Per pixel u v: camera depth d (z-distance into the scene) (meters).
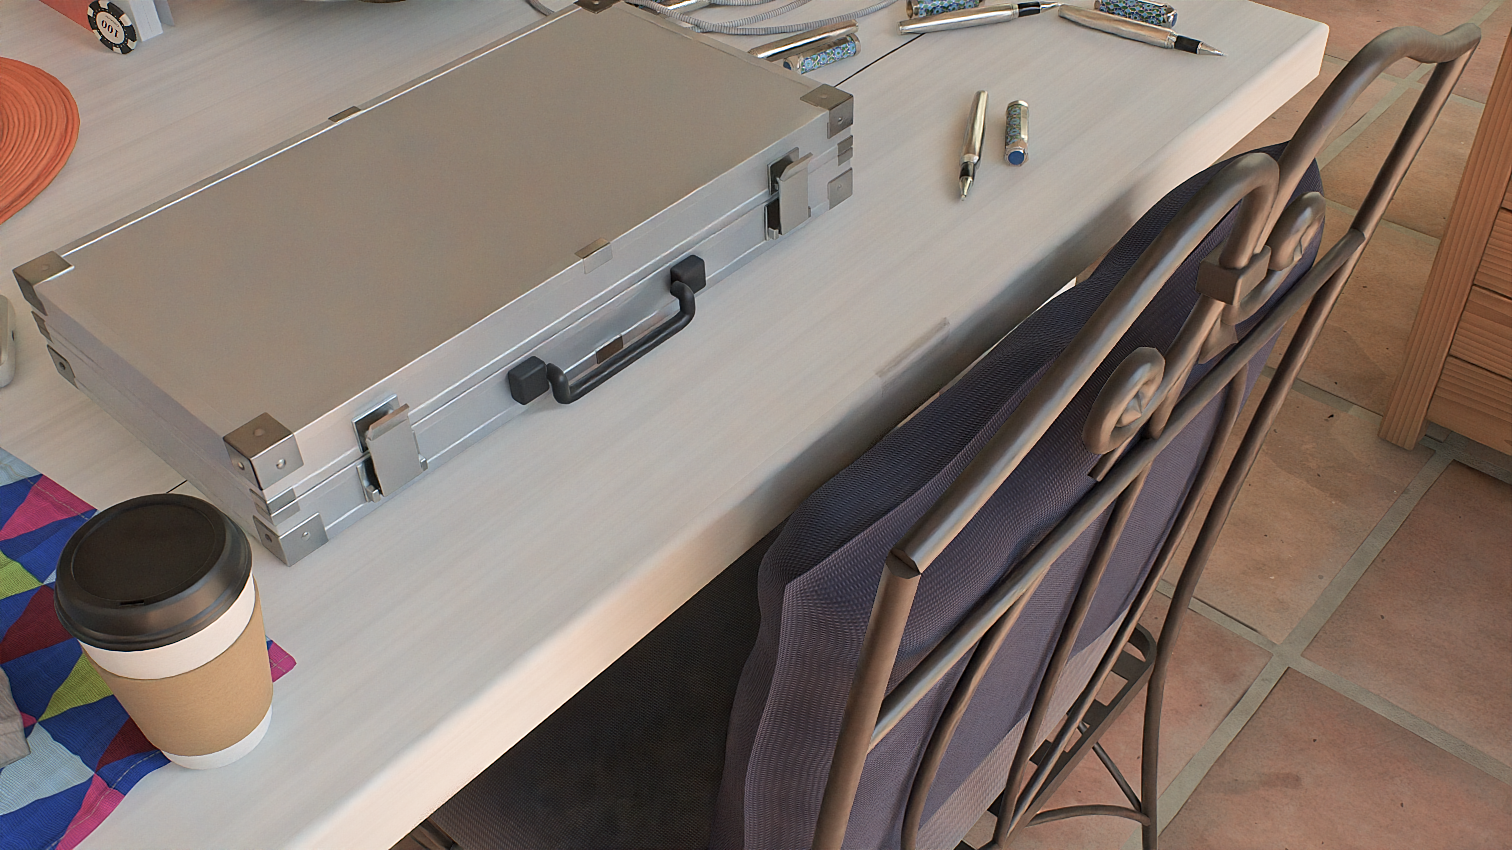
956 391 0.667
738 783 0.699
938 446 0.636
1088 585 0.767
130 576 0.503
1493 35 2.574
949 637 0.602
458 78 0.847
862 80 0.962
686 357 0.752
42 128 0.926
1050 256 0.820
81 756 0.575
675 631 1.015
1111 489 0.664
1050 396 0.486
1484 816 1.410
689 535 0.660
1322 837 1.399
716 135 0.790
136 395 0.681
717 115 0.806
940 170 0.876
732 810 0.732
